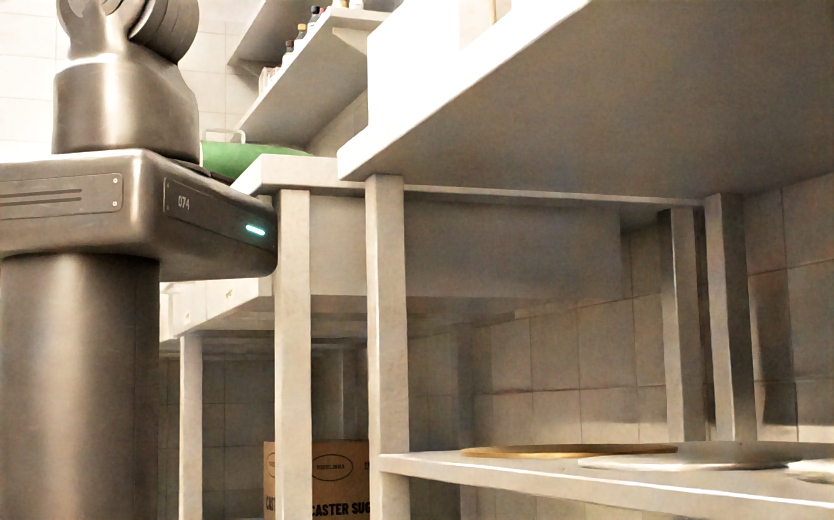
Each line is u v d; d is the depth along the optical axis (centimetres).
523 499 224.5
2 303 109.6
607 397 194.0
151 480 110.5
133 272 110.1
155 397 112.4
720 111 110.0
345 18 272.0
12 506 104.7
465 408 240.3
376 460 131.3
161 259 113.8
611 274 162.9
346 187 144.4
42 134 379.8
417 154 125.9
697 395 161.0
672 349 162.5
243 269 124.3
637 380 184.9
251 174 146.5
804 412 145.8
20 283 107.5
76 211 102.0
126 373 108.2
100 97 108.3
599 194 157.5
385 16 275.0
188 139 112.5
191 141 113.1
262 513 388.4
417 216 153.3
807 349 145.6
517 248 158.1
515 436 228.9
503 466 100.0
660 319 178.8
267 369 396.0
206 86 402.3
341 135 358.4
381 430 131.1
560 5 83.2
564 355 209.6
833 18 83.7
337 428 353.5
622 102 105.9
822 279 143.2
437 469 112.6
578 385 204.1
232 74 406.4
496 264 156.6
